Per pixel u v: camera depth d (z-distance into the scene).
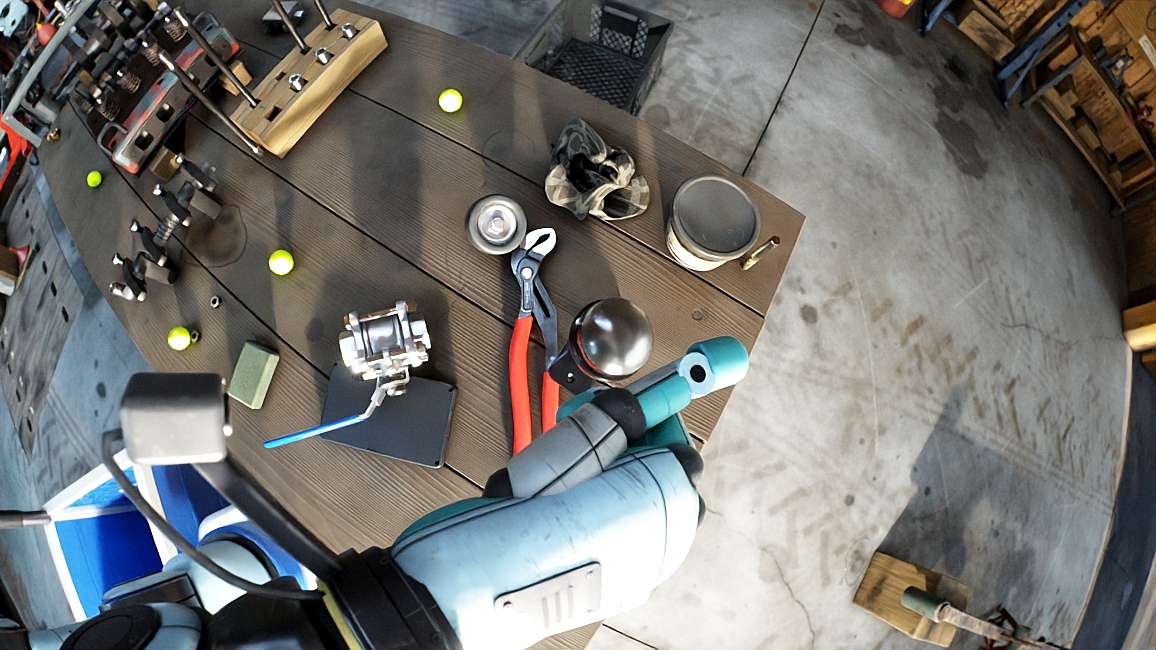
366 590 0.099
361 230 0.422
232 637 0.073
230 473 0.079
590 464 0.143
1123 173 1.565
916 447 1.187
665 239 0.437
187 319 0.383
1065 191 1.598
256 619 0.081
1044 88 1.502
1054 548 1.090
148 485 0.434
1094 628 0.935
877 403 1.218
